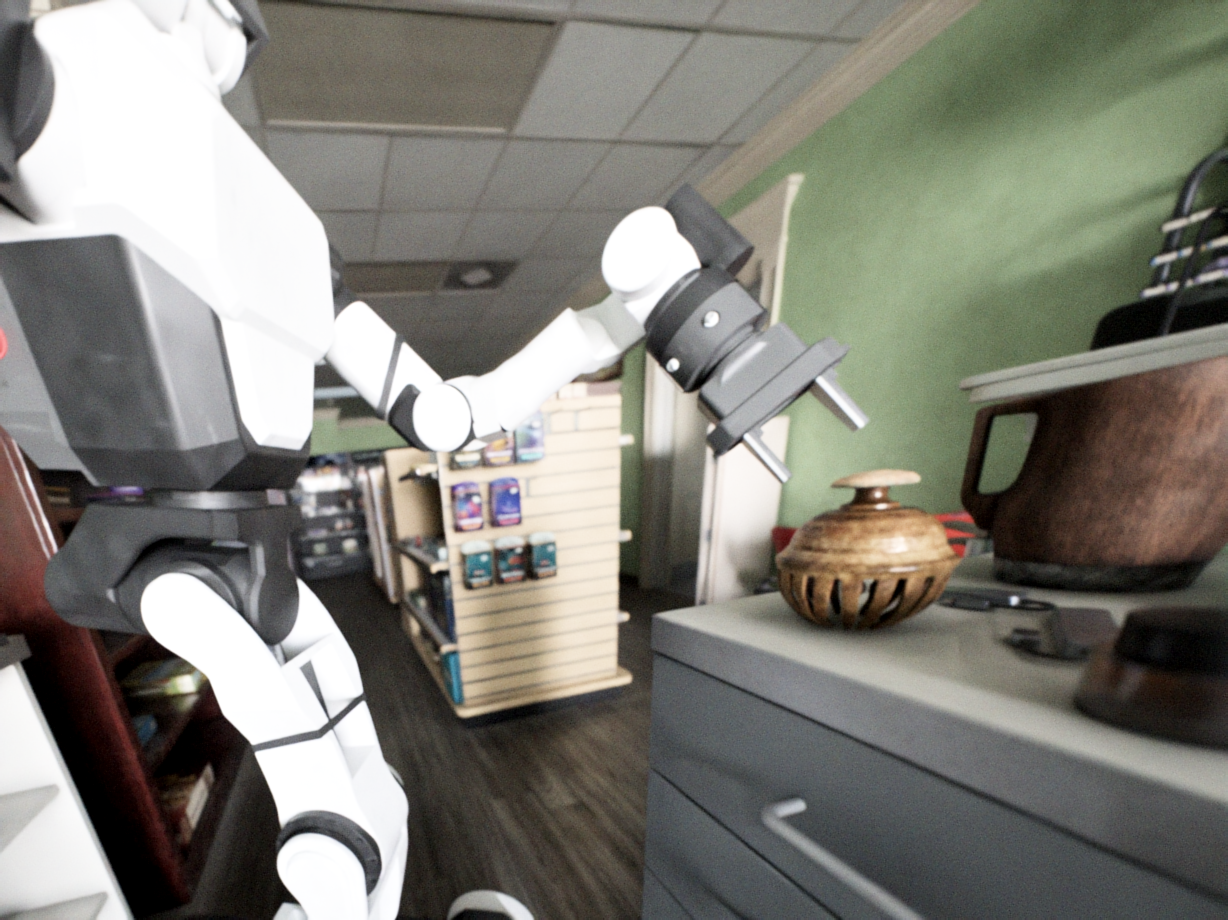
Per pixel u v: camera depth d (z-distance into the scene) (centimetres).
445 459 170.4
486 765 179.4
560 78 199.7
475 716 206.2
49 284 34.3
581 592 199.9
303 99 195.9
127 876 123.3
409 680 272.5
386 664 303.9
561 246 342.4
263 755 55.3
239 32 39.2
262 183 36.9
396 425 60.8
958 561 32.8
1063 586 40.4
